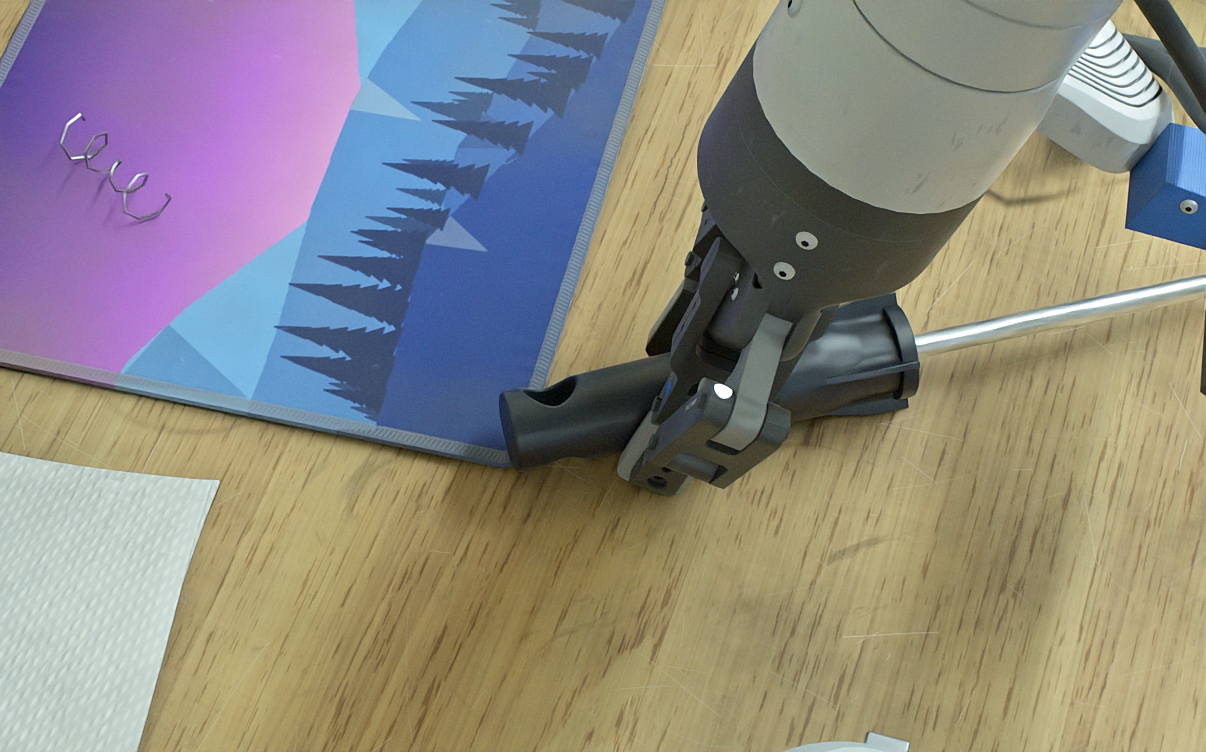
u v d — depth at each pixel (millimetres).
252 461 822
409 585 795
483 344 846
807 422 834
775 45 671
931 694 773
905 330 816
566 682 775
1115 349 853
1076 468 824
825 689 774
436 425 826
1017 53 625
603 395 801
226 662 778
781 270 699
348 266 865
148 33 930
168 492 808
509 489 817
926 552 804
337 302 856
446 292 859
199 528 804
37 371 839
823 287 703
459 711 768
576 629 786
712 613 790
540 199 884
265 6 939
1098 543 807
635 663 779
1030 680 777
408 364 841
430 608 790
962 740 764
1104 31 710
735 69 928
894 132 650
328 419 827
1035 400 840
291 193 885
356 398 832
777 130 674
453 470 821
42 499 806
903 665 779
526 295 859
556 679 775
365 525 808
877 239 684
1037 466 824
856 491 818
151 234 873
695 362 756
